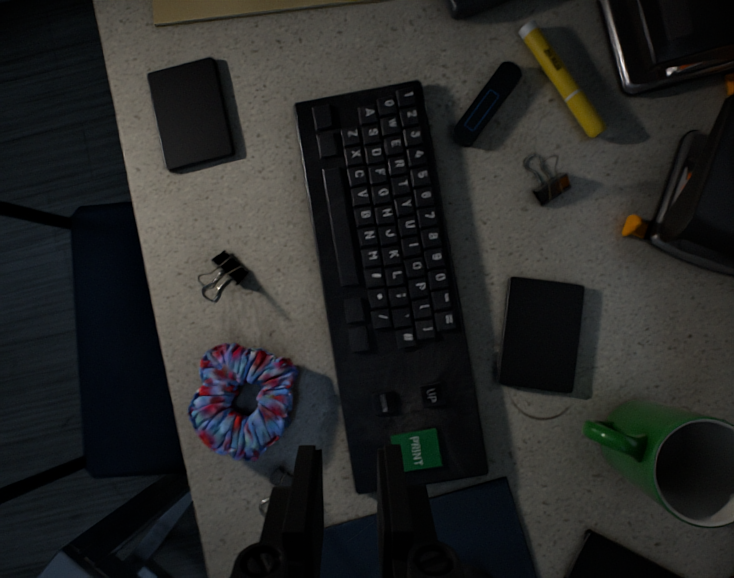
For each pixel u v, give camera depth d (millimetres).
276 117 484
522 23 474
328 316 463
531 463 461
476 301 468
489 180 471
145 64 493
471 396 453
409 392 456
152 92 484
